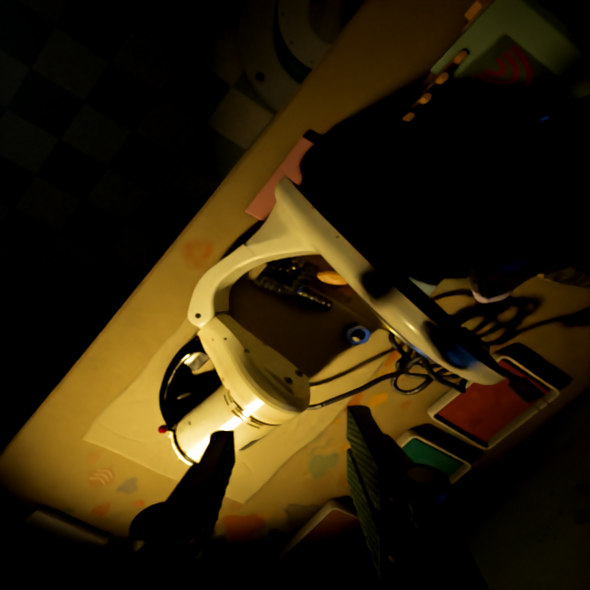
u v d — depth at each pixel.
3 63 1.084
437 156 0.409
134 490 0.514
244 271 0.404
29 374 1.369
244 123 1.167
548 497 0.473
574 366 0.504
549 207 0.431
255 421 0.361
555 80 0.302
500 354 0.476
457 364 0.237
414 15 0.369
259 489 0.528
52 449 0.486
